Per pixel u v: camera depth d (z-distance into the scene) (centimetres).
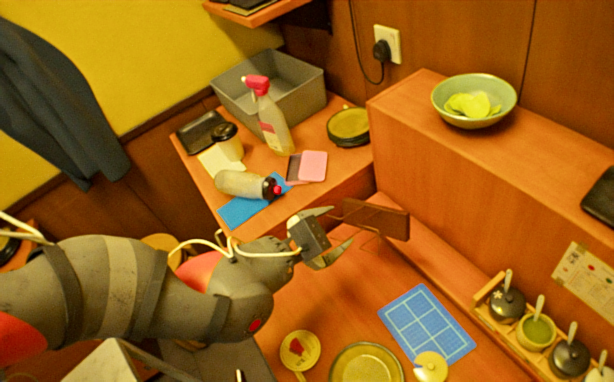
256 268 53.9
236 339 49.4
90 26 100.9
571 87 49.7
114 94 116.8
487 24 57.0
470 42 62.7
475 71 65.8
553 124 55.7
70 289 33.2
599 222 41.8
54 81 97.6
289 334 77.3
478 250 68.7
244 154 110.8
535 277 56.6
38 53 95.5
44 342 31.5
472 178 58.0
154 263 42.2
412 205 83.5
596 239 40.8
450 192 66.3
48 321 31.2
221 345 158.4
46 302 31.2
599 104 46.8
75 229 136.8
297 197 91.3
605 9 37.6
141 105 124.1
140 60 115.1
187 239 172.1
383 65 87.5
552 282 53.1
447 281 72.8
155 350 159.2
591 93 47.1
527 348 56.8
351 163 94.4
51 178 119.6
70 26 97.8
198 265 52.6
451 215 70.6
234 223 91.0
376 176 92.1
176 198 155.1
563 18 44.4
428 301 73.6
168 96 127.6
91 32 102.0
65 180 123.8
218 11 101.4
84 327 35.2
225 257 53.5
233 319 46.5
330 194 91.2
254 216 90.9
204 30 120.7
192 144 124.4
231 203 96.6
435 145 62.1
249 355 151.5
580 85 48.1
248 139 116.7
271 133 98.0
